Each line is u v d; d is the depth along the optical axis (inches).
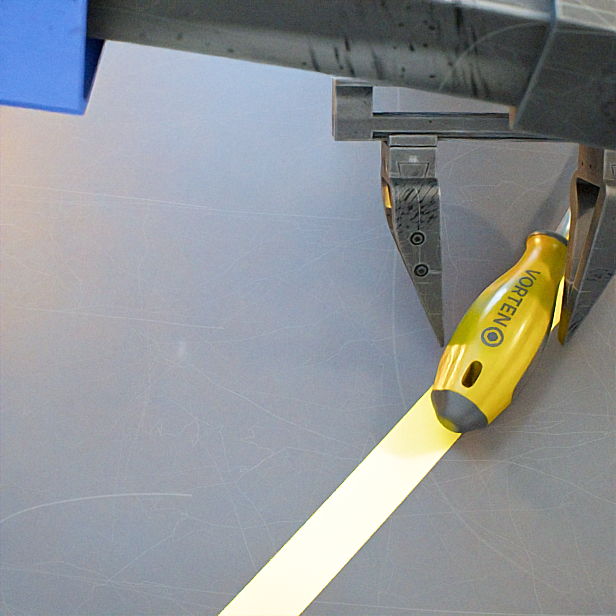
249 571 15.88
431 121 15.34
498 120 15.36
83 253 19.60
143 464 17.05
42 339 18.59
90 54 6.64
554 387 17.22
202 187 20.26
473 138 15.53
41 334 18.65
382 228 19.34
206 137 20.99
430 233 15.63
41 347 18.50
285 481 16.69
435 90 6.52
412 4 5.92
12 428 17.62
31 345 18.54
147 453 17.16
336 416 17.26
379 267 18.86
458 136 15.52
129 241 19.67
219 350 18.16
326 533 16.13
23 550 16.34
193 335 18.38
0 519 16.68
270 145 20.72
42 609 15.76
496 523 15.99
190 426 17.38
